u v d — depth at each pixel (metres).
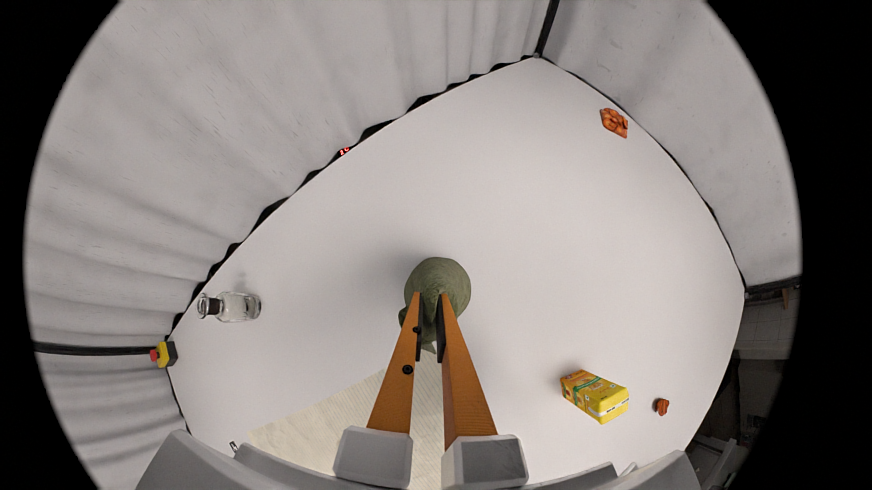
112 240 0.158
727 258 0.213
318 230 0.393
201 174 0.259
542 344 0.284
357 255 0.366
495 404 0.270
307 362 0.327
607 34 0.250
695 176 0.273
